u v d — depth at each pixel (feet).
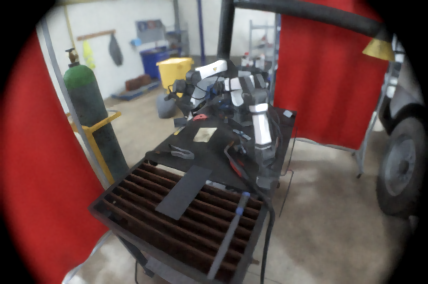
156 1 16.999
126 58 16.383
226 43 5.969
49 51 2.283
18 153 2.279
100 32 13.062
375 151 7.568
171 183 3.009
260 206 2.597
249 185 2.759
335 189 6.054
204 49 21.517
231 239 2.177
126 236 2.244
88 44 12.405
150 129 10.241
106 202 2.673
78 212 3.595
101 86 14.948
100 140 4.159
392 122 6.541
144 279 4.127
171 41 21.118
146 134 9.824
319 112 6.469
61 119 2.832
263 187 2.731
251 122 4.415
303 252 4.452
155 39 18.758
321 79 5.830
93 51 13.211
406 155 4.385
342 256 4.172
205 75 3.332
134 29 16.019
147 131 10.081
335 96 5.779
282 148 3.528
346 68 5.132
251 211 2.488
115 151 4.587
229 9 5.211
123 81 16.904
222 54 6.227
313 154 7.697
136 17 15.686
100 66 14.257
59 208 3.126
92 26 12.290
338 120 6.271
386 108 6.106
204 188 2.954
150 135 9.710
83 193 3.590
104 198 2.777
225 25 5.565
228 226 2.346
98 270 4.241
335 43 4.914
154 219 2.508
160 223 2.489
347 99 5.749
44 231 2.788
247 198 2.520
